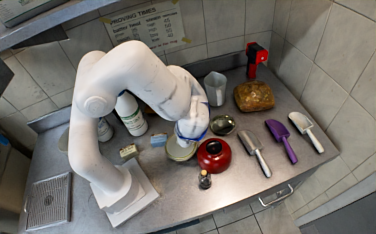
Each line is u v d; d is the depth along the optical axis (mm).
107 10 606
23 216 608
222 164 606
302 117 707
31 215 594
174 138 668
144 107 883
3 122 778
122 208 573
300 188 1072
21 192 794
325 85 661
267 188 584
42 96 766
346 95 572
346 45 503
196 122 441
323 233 907
